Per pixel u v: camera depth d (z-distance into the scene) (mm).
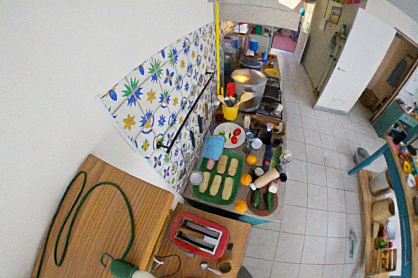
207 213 731
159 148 472
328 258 987
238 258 571
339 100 2085
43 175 131
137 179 187
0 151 64
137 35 254
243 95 933
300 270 989
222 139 959
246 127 1051
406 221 431
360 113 2377
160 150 488
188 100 622
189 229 525
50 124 137
